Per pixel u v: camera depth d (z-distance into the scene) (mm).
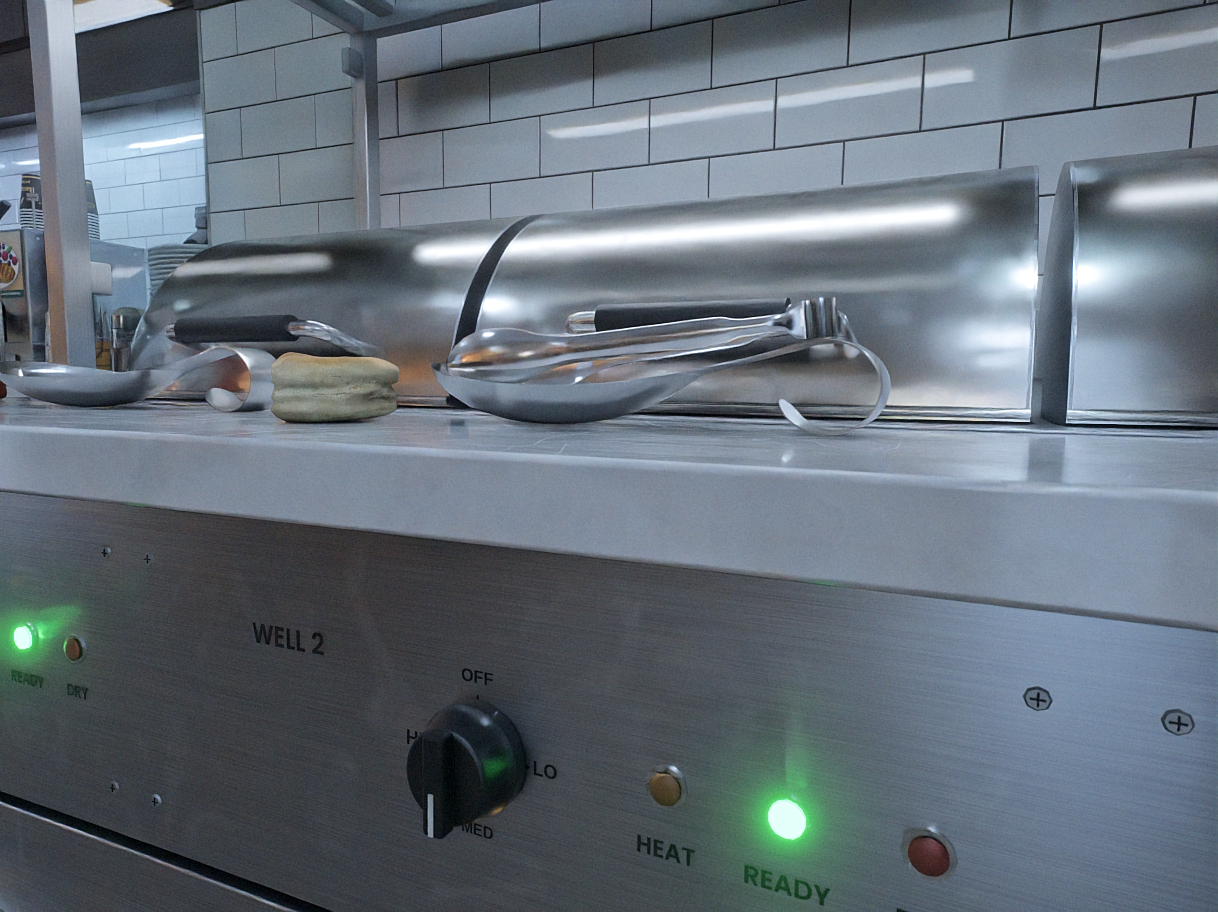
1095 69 767
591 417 405
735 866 254
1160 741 203
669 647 258
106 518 376
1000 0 796
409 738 308
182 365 551
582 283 574
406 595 303
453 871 303
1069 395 428
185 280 773
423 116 1099
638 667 263
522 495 254
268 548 333
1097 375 423
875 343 472
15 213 2649
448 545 293
